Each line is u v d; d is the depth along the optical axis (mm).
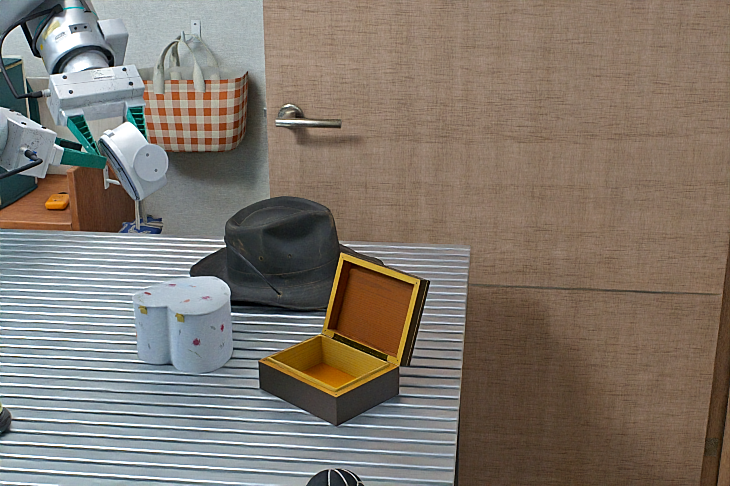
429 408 1546
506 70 2168
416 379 1621
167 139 2503
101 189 2471
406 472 1385
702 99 2141
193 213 2712
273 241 1896
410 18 2155
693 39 2103
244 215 1988
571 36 2129
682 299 2291
